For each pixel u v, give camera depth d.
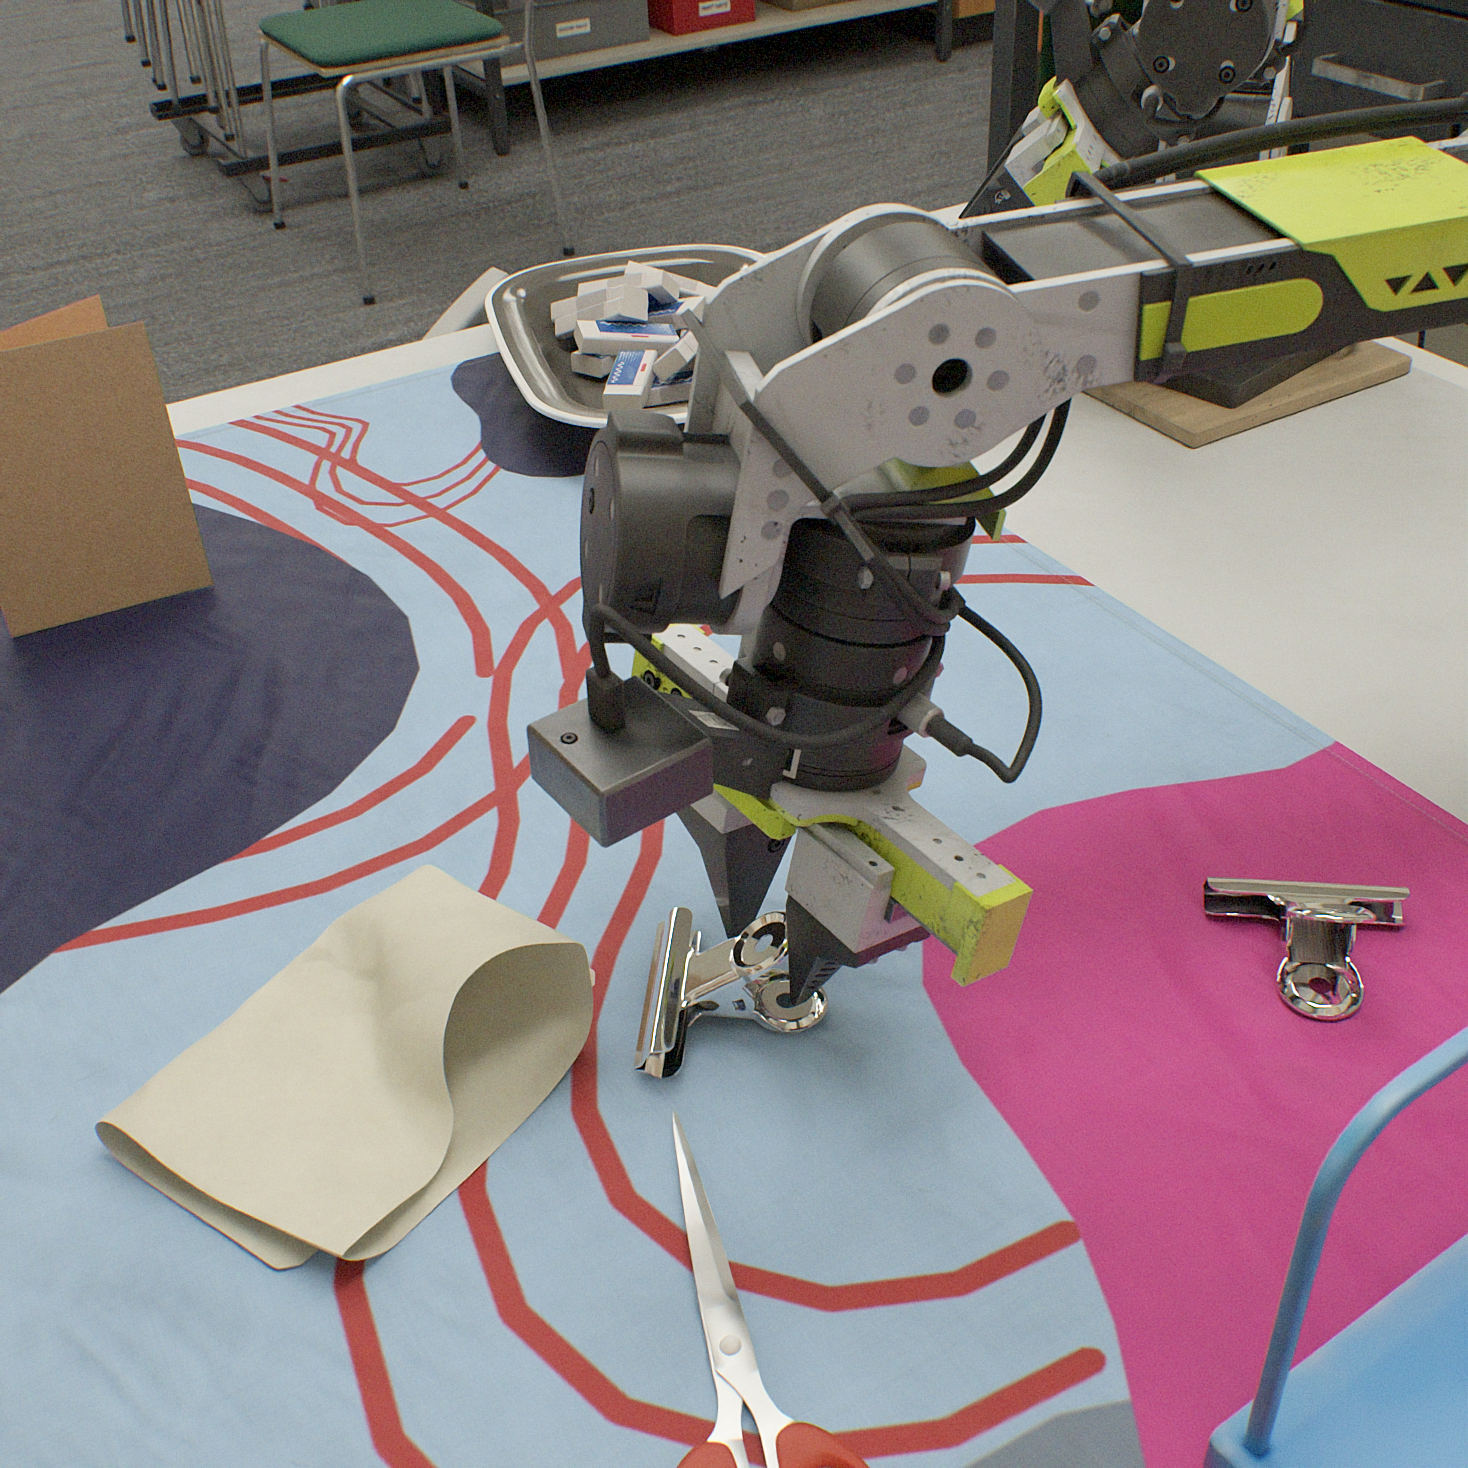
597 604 0.476
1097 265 0.471
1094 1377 0.495
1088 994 0.623
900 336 0.450
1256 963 0.633
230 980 0.648
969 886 0.514
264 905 0.683
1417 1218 0.536
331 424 1.056
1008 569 0.877
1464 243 0.473
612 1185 0.560
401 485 0.983
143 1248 0.546
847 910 0.544
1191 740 0.749
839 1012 0.621
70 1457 0.487
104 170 4.030
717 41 4.169
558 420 0.958
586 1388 0.499
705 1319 0.510
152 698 0.810
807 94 4.324
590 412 0.957
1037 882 0.675
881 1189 0.554
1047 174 0.854
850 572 0.496
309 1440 0.489
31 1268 0.542
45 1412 0.499
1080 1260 0.528
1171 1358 0.499
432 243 3.516
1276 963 0.632
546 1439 0.486
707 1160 0.567
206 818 0.731
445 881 0.655
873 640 0.514
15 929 0.677
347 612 0.868
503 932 0.597
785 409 0.454
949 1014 0.617
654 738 0.497
